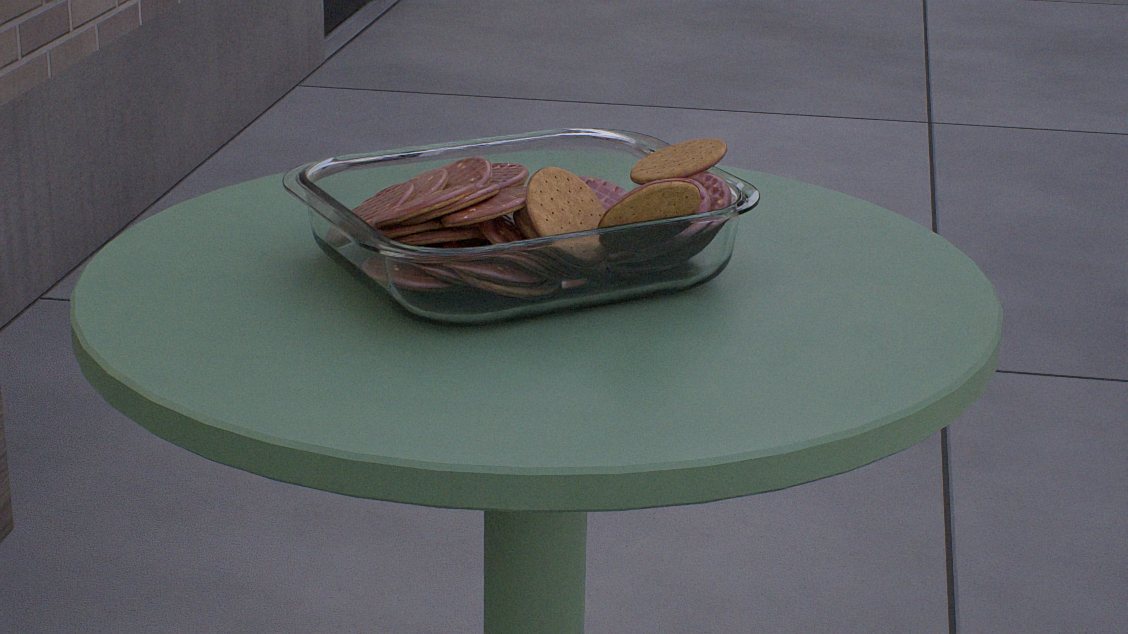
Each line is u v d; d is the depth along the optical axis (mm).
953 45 5186
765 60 4983
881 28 5368
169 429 1073
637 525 2521
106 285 1240
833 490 2629
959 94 4687
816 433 1044
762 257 1315
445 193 1195
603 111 4477
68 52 3321
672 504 1014
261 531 2486
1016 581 2397
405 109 4462
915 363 1141
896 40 5230
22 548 2431
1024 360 3082
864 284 1268
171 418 1068
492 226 1198
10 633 2236
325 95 4569
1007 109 4561
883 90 4710
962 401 1127
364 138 4227
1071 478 2677
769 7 5605
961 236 3664
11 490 2583
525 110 4473
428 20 5359
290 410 1060
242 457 1041
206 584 2353
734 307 1223
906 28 5374
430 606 2313
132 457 2687
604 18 5424
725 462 1014
